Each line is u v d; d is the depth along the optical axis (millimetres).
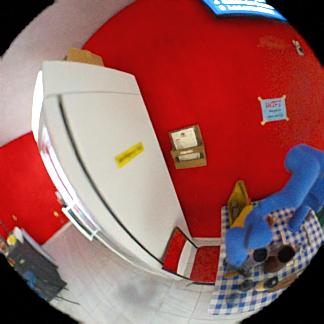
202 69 467
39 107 200
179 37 409
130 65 595
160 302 413
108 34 503
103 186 317
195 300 363
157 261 445
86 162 280
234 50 333
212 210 826
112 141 384
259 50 253
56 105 199
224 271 291
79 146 266
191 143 631
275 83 302
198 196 822
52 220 1584
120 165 400
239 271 168
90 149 299
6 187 677
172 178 845
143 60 553
